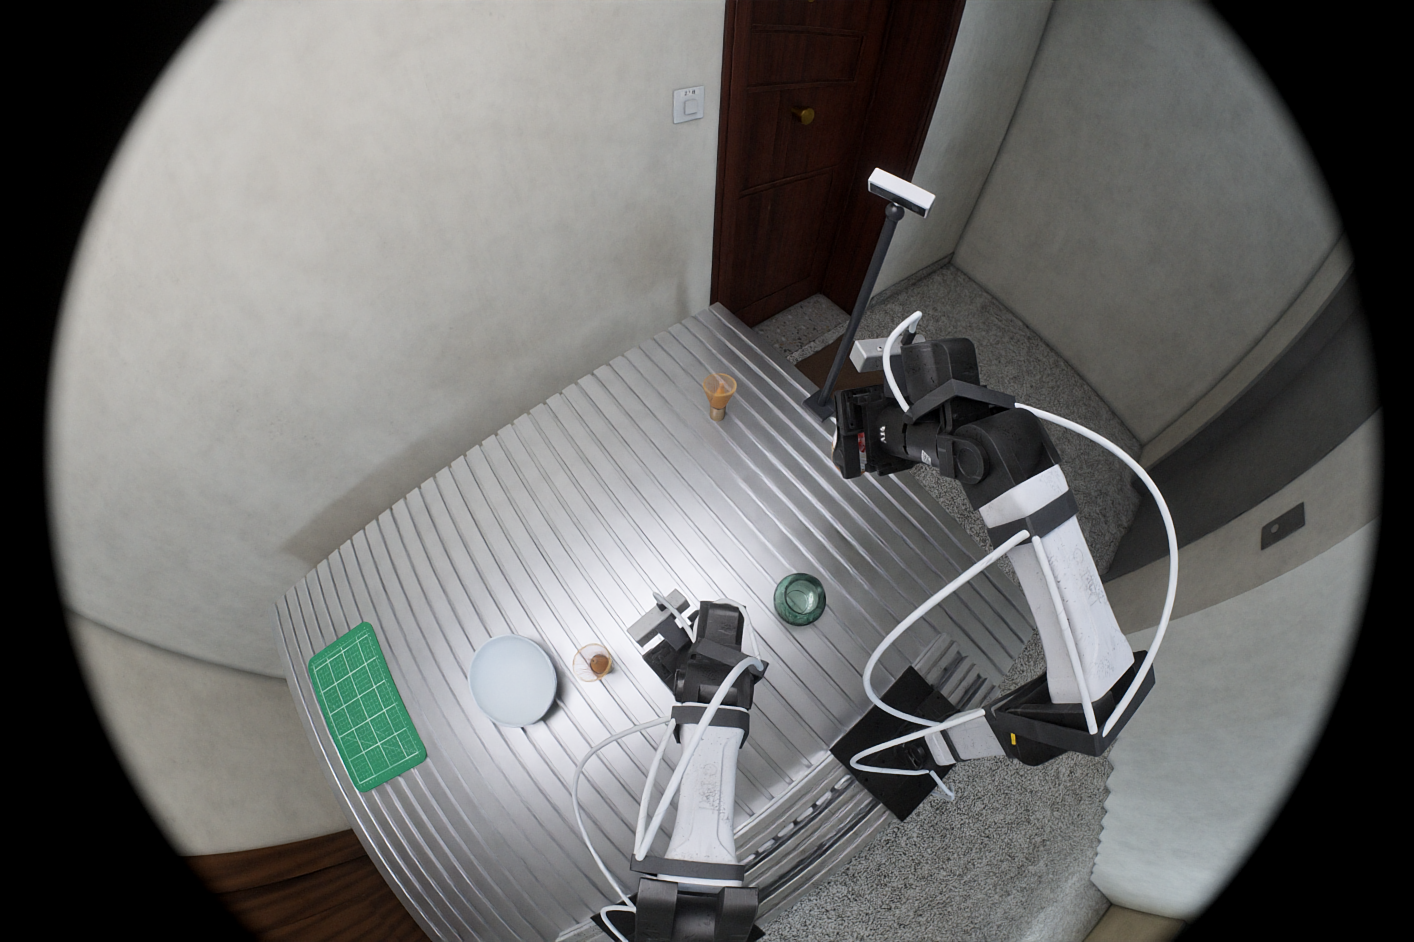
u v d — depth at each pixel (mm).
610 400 921
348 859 693
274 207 378
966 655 682
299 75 263
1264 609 478
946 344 331
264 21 149
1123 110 1044
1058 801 1045
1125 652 216
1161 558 1088
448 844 469
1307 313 557
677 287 1215
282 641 595
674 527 792
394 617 667
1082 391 2087
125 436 294
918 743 475
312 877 513
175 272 281
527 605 706
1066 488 273
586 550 762
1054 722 230
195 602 587
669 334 1035
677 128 799
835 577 756
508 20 419
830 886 977
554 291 945
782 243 1747
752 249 1659
